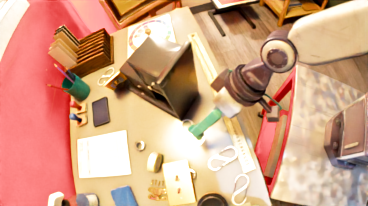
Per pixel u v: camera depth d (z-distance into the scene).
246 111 1.250
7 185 0.215
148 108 0.526
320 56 0.139
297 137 0.486
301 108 0.522
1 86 0.286
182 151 0.453
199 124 0.309
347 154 0.319
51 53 0.490
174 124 0.489
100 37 0.622
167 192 0.396
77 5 0.831
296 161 0.455
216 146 0.441
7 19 0.300
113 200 0.404
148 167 0.404
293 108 0.530
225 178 0.401
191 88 0.429
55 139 0.465
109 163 0.468
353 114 0.342
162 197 0.409
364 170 0.340
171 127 0.487
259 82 0.216
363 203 0.279
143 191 0.424
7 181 0.221
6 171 0.231
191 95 0.456
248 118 1.225
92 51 0.595
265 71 0.201
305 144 0.469
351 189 0.335
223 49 1.521
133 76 0.443
